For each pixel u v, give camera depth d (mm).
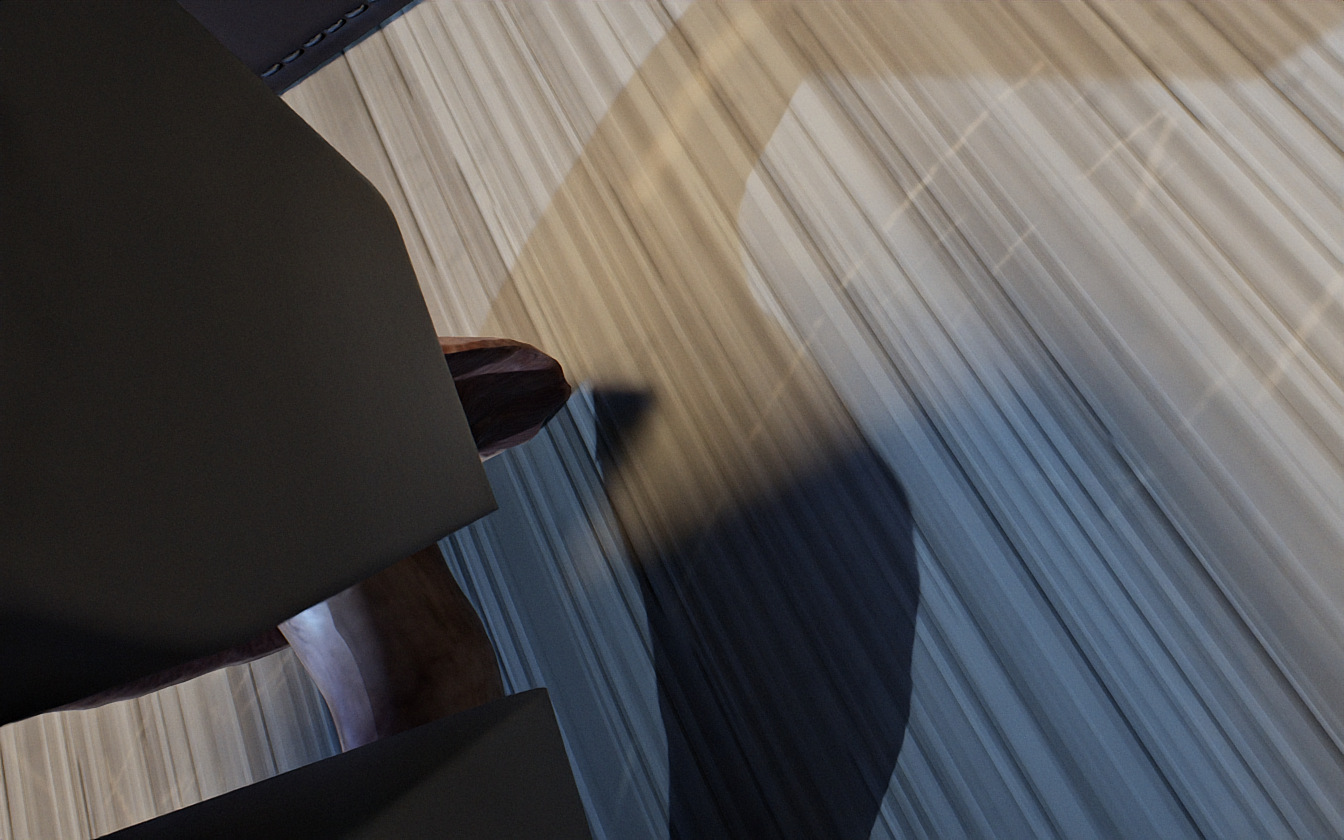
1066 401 96
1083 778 86
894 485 99
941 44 112
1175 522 89
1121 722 86
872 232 108
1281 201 95
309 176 51
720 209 115
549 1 134
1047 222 102
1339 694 81
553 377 103
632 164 121
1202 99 100
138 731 120
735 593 101
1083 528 92
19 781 124
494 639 108
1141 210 99
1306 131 96
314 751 111
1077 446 94
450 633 92
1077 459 94
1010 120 107
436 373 57
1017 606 92
